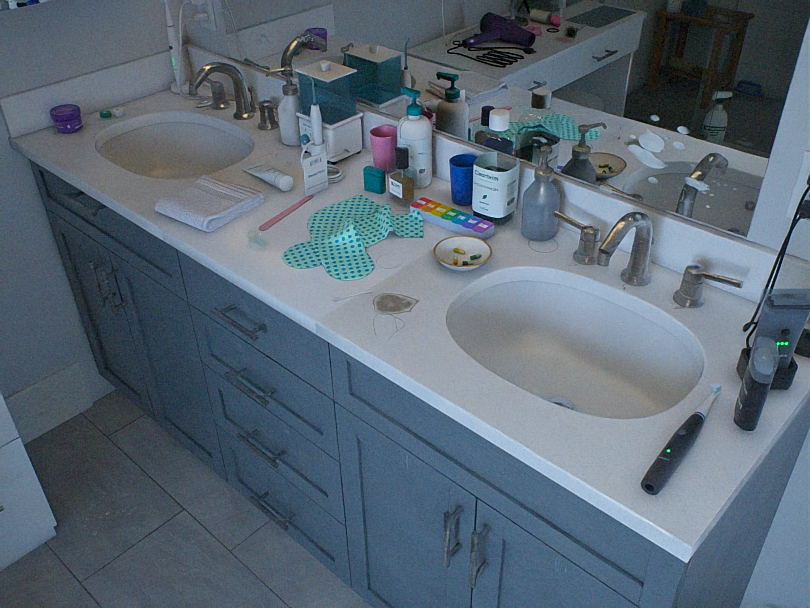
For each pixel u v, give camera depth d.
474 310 1.454
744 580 1.595
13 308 2.165
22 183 2.047
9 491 1.844
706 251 1.368
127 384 2.311
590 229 1.429
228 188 1.679
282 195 1.698
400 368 1.225
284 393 1.609
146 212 1.646
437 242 1.529
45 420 2.368
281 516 1.914
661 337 1.359
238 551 2.022
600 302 1.431
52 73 1.995
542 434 1.104
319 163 1.675
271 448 1.783
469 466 1.258
